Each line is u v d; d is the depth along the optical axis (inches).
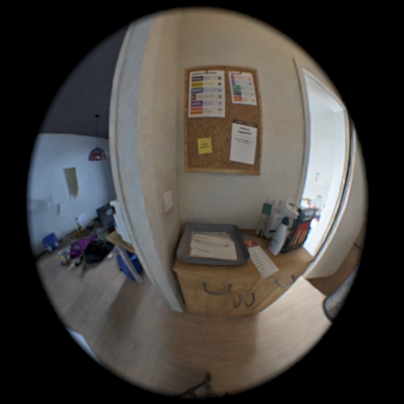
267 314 17.87
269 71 7.65
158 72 6.81
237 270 11.32
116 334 10.15
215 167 17.71
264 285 11.63
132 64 3.63
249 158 15.82
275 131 13.00
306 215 9.09
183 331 17.51
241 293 13.16
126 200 9.41
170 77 9.99
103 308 15.55
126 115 6.03
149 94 6.54
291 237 10.52
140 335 13.34
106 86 20.09
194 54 9.07
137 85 4.79
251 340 12.07
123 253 24.90
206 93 12.67
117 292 24.31
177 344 13.46
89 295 16.28
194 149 17.17
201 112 14.33
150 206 10.17
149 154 9.10
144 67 4.19
